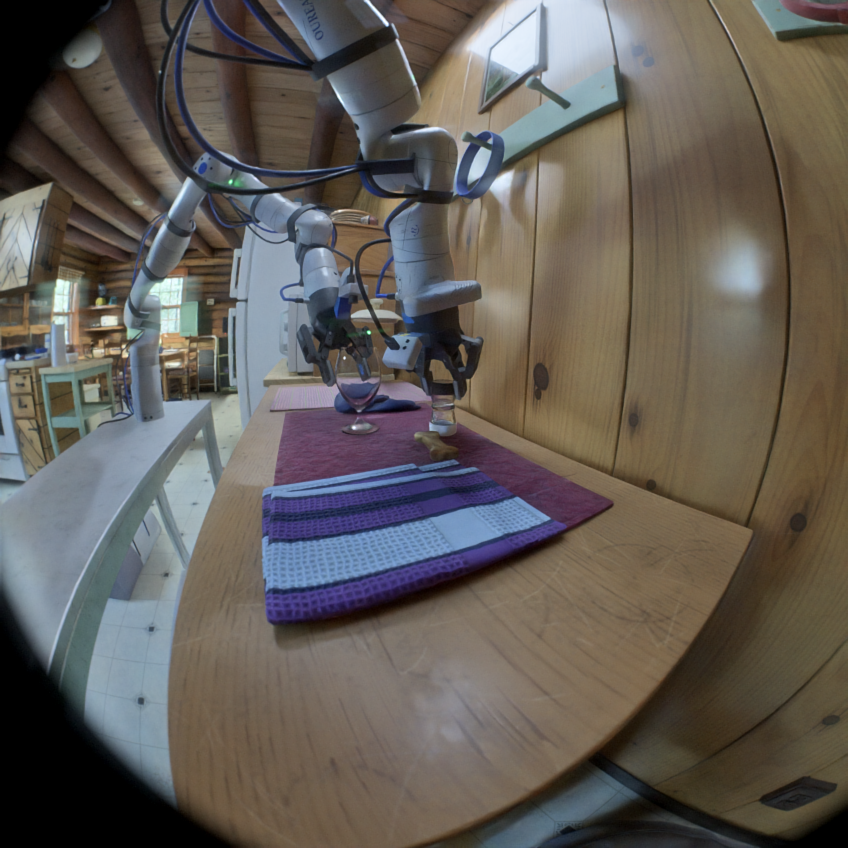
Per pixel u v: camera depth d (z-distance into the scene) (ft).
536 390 1.606
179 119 2.179
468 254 2.139
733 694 0.583
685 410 0.974
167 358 7.518
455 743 0.201
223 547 0.461
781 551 0.640
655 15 0.702
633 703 0.260
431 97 3.013
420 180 0.912
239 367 4.251
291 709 0.180
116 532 0.418
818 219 0.537
